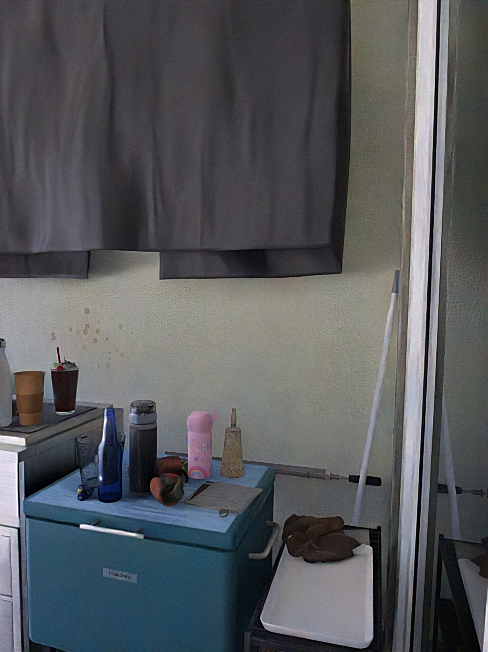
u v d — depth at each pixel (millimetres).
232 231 1656
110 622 1122
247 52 1617
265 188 1608
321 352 1827
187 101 1688
